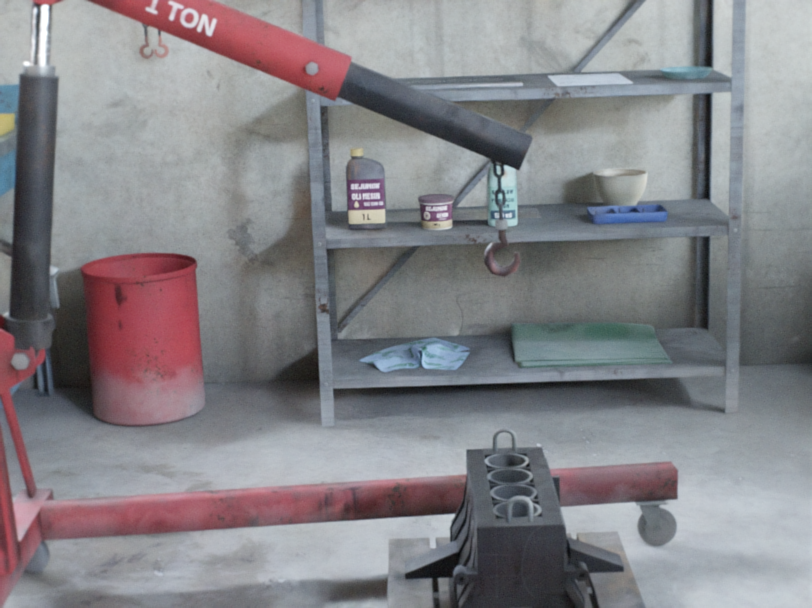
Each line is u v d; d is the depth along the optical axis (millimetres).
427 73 4602
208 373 4822
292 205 4695
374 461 4067
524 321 4789
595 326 4661
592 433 4233
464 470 3977
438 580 3084
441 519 3651
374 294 4739
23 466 3299
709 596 3185
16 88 4564
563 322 4790
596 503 3397
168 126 4634
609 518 3622
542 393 4612
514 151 2771
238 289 4758
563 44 4584
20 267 2812
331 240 4244
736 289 4280
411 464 4035
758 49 4591
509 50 4587
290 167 4667
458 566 2795
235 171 4669
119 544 3564
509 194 4309
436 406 4521
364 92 2744
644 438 4178
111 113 4624
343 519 3350
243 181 4676
